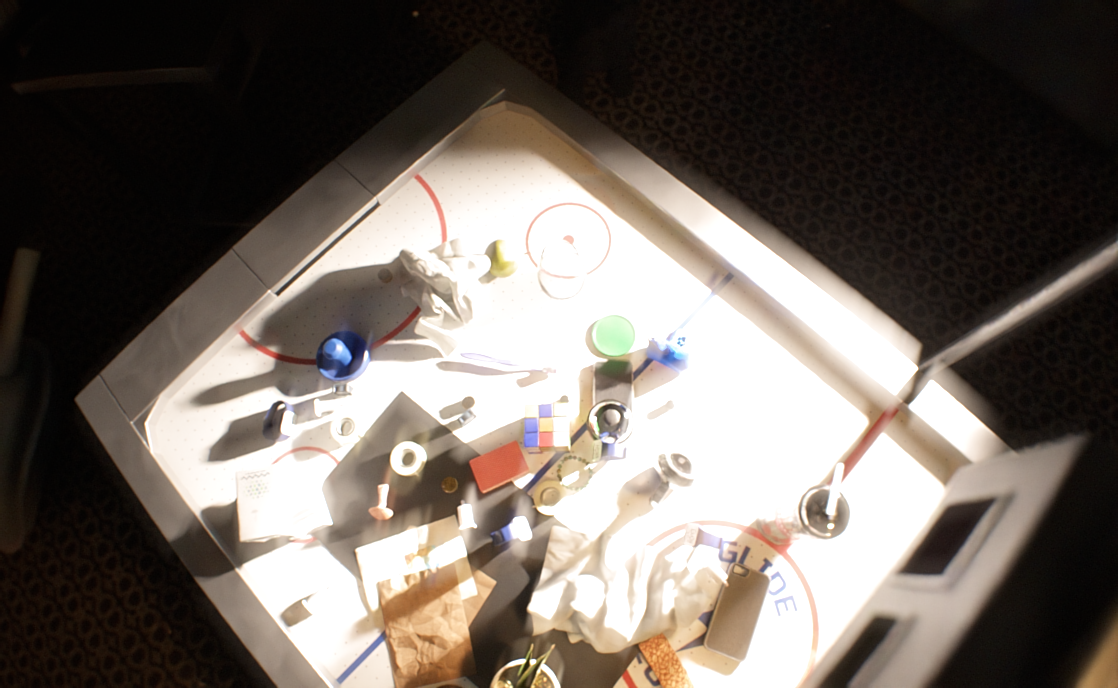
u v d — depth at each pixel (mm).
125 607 1669
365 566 954
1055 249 1903
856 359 999
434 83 1208
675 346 1009
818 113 2092
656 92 2142
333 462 1011
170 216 2075
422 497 986
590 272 1098
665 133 2086
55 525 1749
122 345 1928
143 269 2014
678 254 1102
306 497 874
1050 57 2162
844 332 1014
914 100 2101
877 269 1902
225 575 931
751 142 2062
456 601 932
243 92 1986
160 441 1033
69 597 1680
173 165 2145
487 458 985
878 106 2096
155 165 2151
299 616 937
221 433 1033
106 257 2038
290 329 1088
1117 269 1873
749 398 1016
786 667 888
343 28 1933
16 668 1610
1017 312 742
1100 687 265
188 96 2248
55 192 2147
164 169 2142
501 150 1186
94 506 1765
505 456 985
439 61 2227
